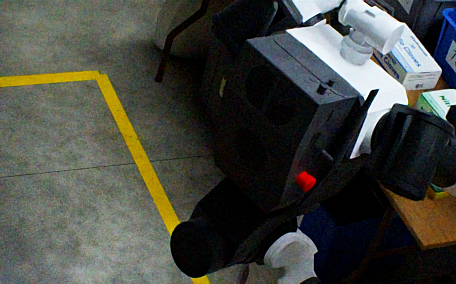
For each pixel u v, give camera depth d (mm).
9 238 3309
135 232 3461
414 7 3195
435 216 2684
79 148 3677
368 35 2070
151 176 3664
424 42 3249
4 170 3513
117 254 3374
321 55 2095
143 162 3704
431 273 3660
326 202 3618
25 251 3288
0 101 3748
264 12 2198
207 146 3848
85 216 3457
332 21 2712
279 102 2005
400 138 2024
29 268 3243
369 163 2058
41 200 3458
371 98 1977
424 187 2012
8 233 3322
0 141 3605
